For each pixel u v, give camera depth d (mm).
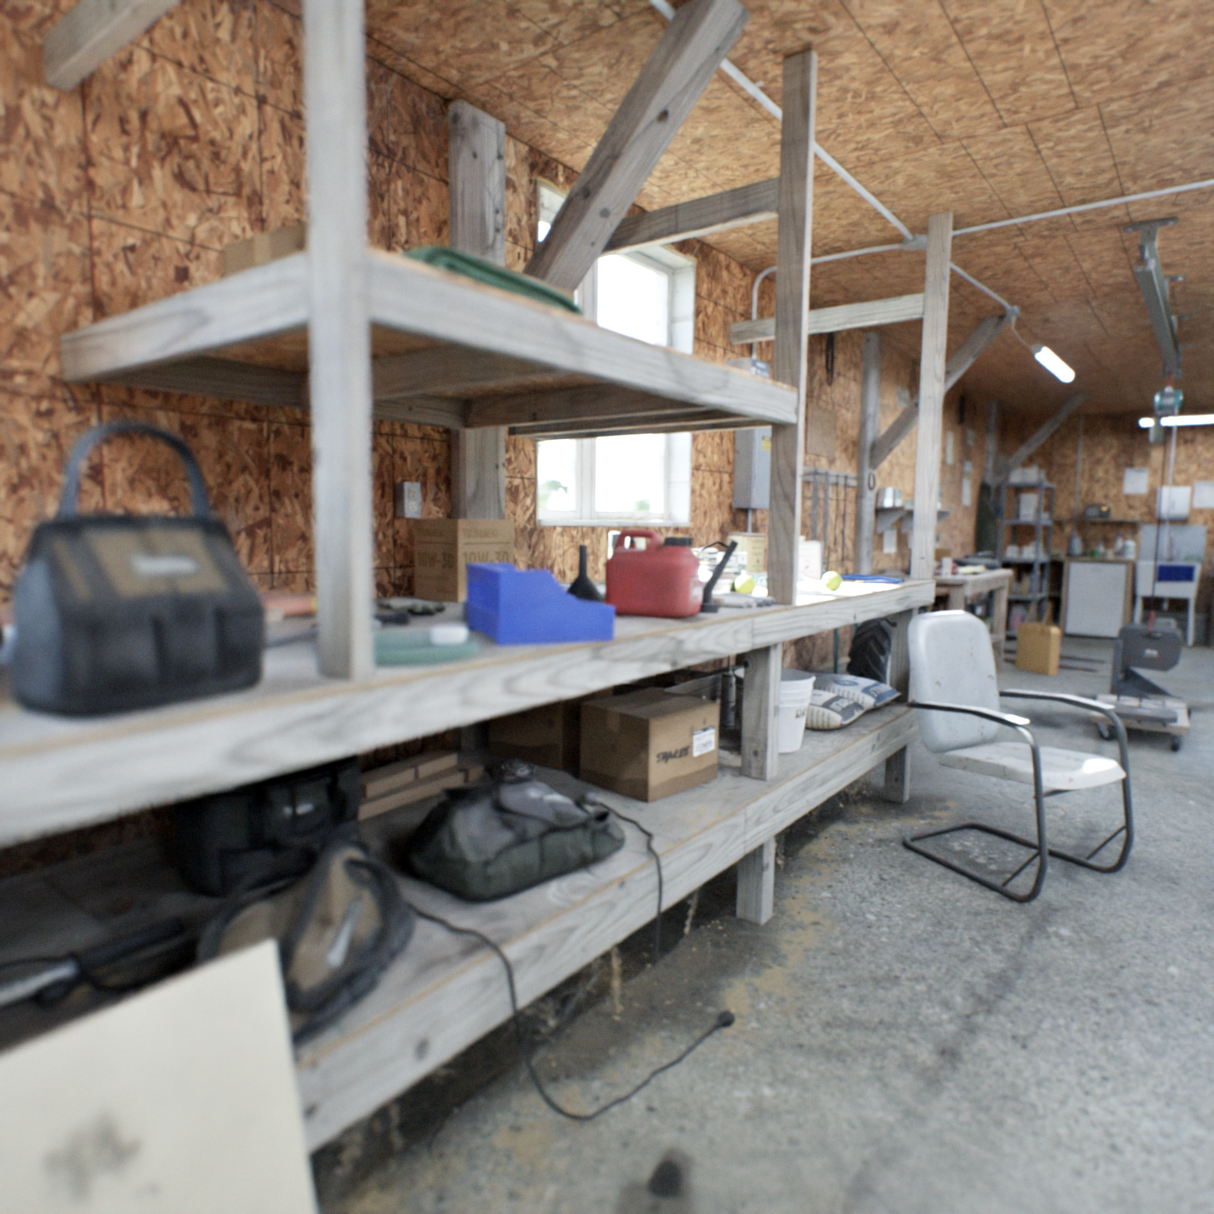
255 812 1654
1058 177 3033
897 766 3589
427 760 2349
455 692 1328
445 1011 1378
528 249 2866
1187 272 4140
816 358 4902
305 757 1114
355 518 1158
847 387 5328
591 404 2232
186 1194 995
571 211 2304
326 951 1266
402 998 1309
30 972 1370
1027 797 3684
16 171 1662
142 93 1840
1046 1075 1819
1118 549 9140
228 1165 1037
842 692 3344
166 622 983
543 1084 1769
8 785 838
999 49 2224
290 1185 1094
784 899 2655
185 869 1678
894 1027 1985
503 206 2673
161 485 1934
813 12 2073
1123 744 2807
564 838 1697
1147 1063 1864
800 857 2990
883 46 2216
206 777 1005
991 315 5031
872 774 3995
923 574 3536
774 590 2412
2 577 1693
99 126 1777
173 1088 1003
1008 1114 1696
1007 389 7745
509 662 1422
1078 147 2792
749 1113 1690
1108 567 8810
